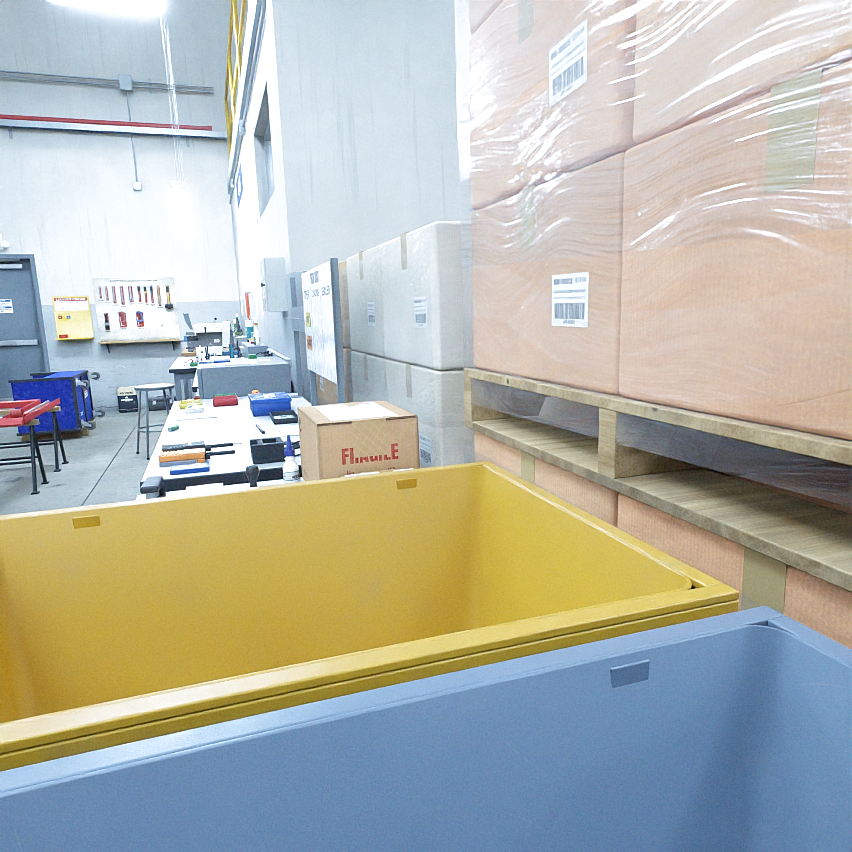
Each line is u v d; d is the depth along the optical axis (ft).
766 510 2.281
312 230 11.242
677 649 1.139
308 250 11.275
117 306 29.249
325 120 11.016
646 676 1.122
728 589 1.336
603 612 1.253
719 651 1.168
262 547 2.225
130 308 29.428
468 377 4.229
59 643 2.051
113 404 29.913
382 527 2.353
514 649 1.178
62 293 28.541
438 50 11.417
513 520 2.191
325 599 2.307
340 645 2.337
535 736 1.062
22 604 2.010
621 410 2.656
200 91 28.825
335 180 11.226
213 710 1.020
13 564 1.995
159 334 29.984
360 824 0.978
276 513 2.231
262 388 10.005
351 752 0.965
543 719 1.064
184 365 16.470
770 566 2.045
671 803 1.159
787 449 1.897
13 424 15.322
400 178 11.572
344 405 4.878
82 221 28.333
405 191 11.638
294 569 2.265
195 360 18.276
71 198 28.065
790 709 1.151
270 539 2.231
